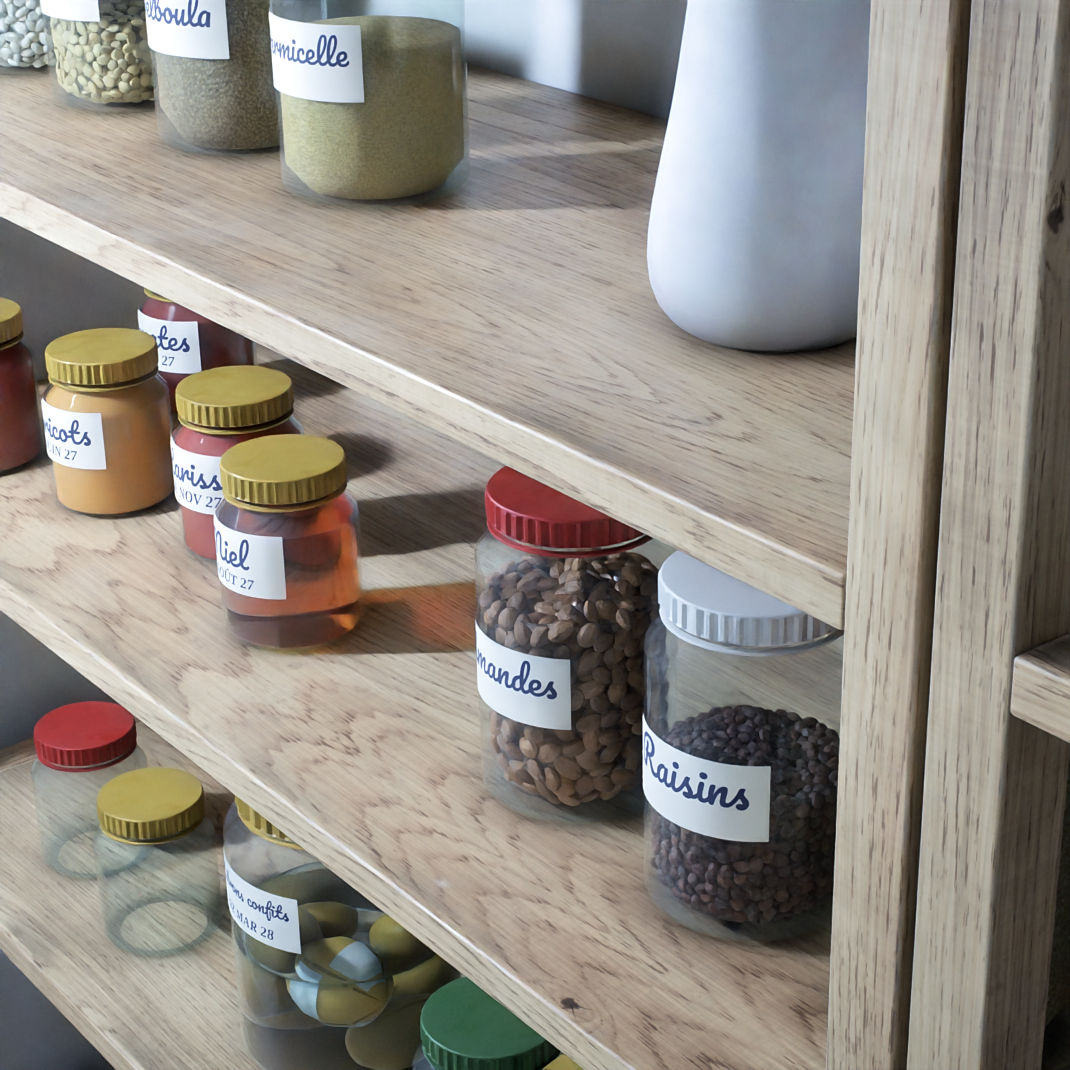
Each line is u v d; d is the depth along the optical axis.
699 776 1.023
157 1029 1.513
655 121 1.359
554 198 1.210
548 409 0.923
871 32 0.694
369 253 1.125
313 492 1.303
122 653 1.342
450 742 1.237
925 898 0.785
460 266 1.103
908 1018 0.822
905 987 0.815
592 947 1.057
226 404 1.407
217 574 1.441
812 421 0.906
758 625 0.991
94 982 1.563
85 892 1.667
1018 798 0.747
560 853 1.132
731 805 1.022
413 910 1.098
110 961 1.586
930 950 0.790
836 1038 0.849
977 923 0.767
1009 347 0.683
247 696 1.290
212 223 1.178
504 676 1.131
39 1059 2.038
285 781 1.202
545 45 1.447
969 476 0.712
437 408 0.955
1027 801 0.750
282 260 1.117
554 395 0.938
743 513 0.824
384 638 1.354
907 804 0.780
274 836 1.383
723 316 0.966
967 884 0.765
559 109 1.392
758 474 0.857
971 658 0.733
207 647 1.347
